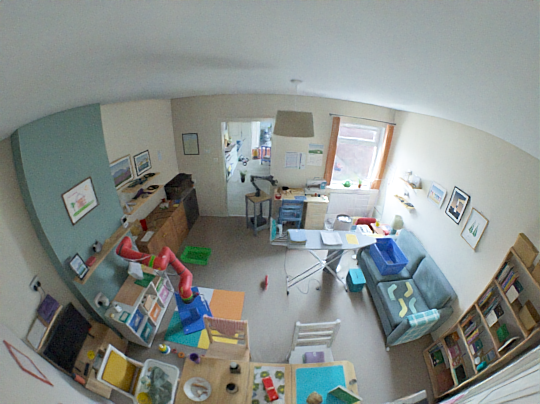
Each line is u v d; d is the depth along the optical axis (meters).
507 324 0.538
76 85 0.458
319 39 0.394
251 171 7.046
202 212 4.311
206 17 0.265
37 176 0.756
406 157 2.875
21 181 0.641
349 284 2.638
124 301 1.620
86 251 1.327
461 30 0.107
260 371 1.128
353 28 0.286
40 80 0.193
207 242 3.545
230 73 0.998
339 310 2.338
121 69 0.507
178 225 3.127
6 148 0.440
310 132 1.352
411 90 0.821
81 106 1.103
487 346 0.675
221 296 2.521
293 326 2.157
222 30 0.347
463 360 0.924
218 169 3.830
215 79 1.219
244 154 8.144
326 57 0.565
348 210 4.047
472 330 0.932
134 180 2.345
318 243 2.238
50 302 0.810
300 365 1.170
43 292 0.833
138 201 2.387
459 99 0.563
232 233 3.824
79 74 0.354
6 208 0.505
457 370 0.851
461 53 0.180
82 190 1.286
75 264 1.107
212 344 1.531
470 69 0.220
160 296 2.170
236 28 0.341
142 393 0.764
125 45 0.301
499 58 0.088
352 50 0.438
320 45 0.442
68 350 0.796
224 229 3.930
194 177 3.928
